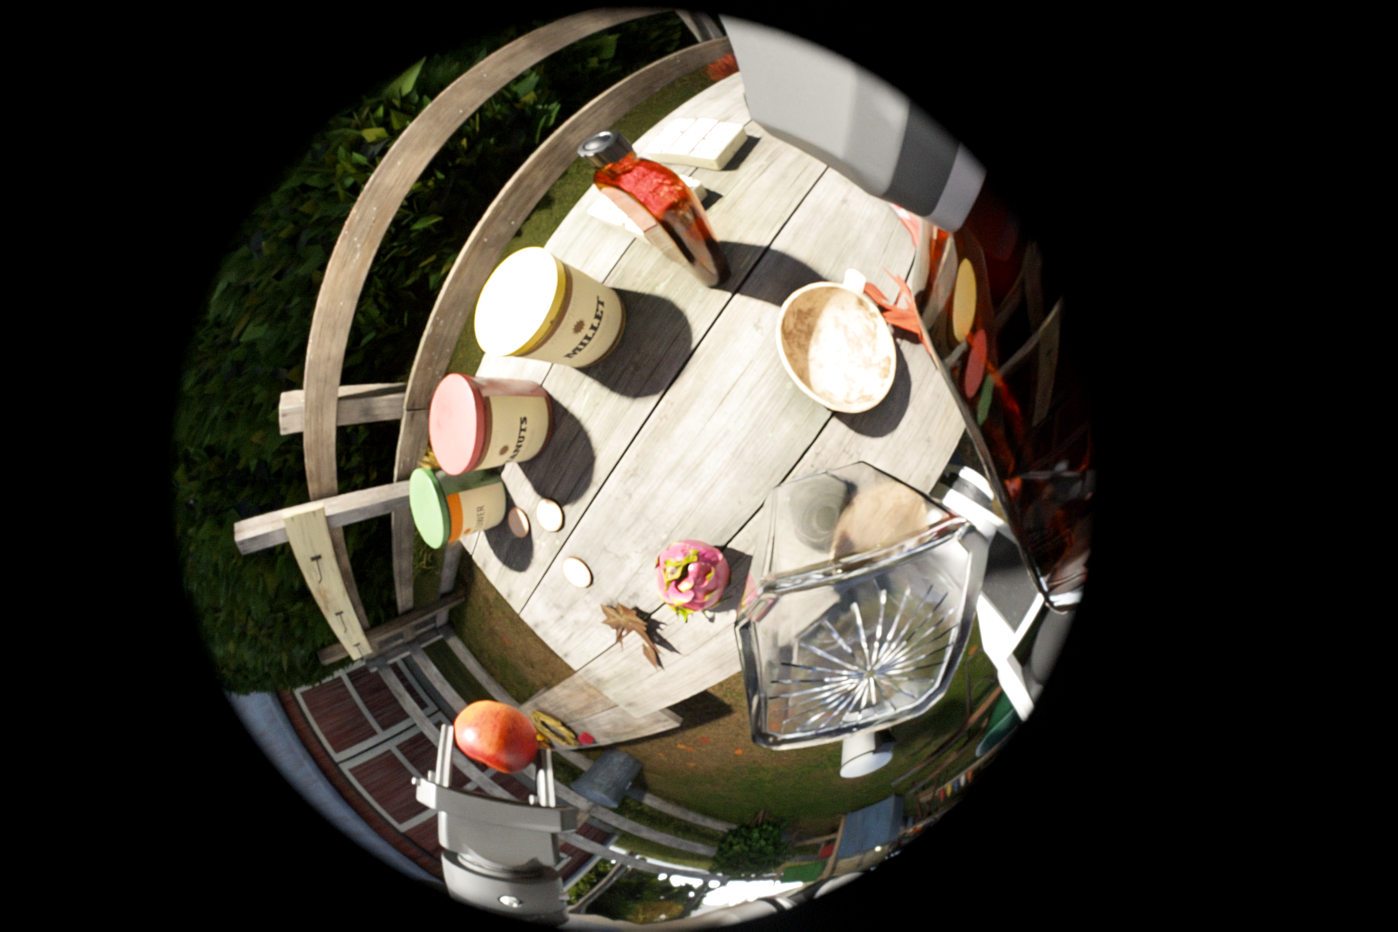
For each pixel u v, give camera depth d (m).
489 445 0.312
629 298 0.326
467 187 0.697
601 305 0.283
